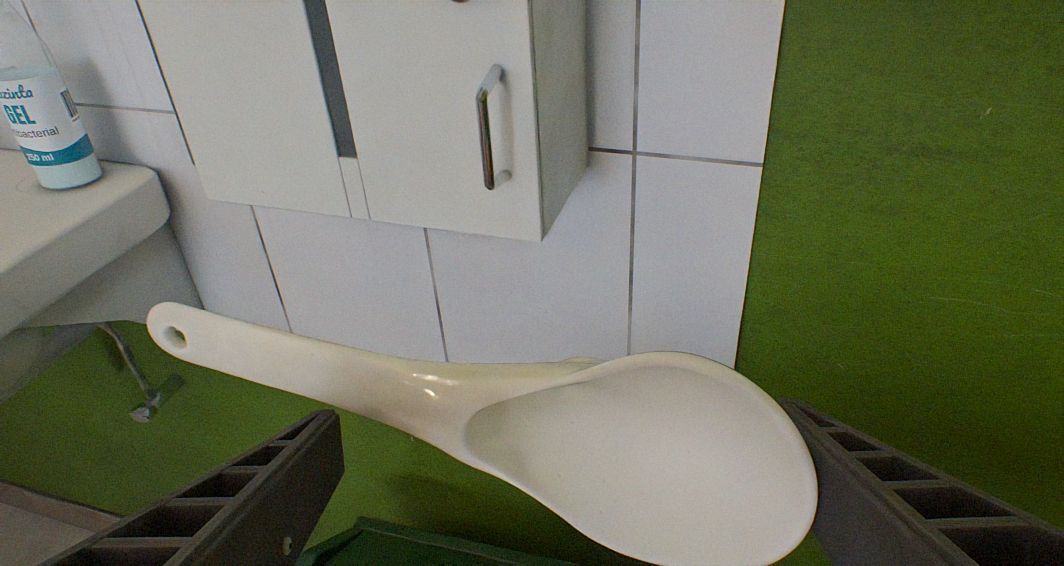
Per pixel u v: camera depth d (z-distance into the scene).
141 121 0.714
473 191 0.486
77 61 0.694
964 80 0.476
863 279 0.581
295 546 0.116
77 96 0.721
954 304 0.569
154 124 0.710
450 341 0.758
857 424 0.667
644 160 0.573
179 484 1.156
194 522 0.100
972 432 0.634
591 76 0.546
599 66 0.540
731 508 0.131
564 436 0.138
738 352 0.661
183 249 0.806
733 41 0.500
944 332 0.586
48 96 0.650
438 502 0.952
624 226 0.613
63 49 0.691
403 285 0.732
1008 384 0.595
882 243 0.559
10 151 0.787
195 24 0.477
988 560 0.088
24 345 0.660
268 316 0.827
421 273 0.715
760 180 0.553
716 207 0.577
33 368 0.866
